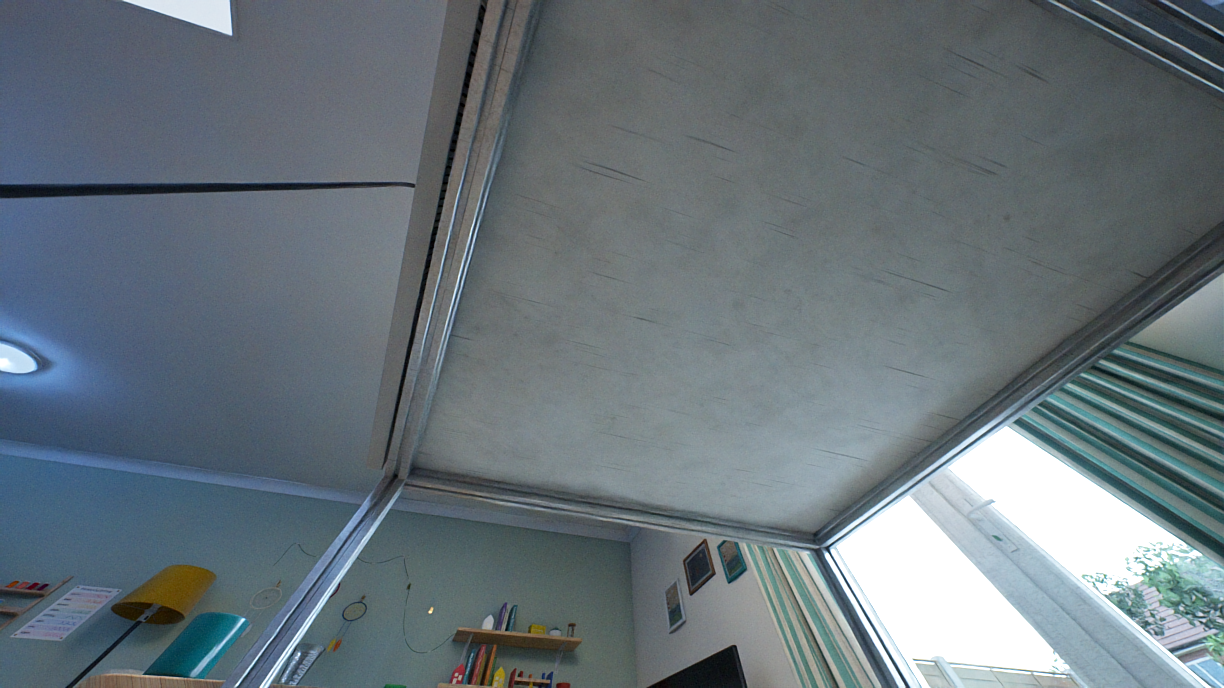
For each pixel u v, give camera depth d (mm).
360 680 2303
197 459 3072
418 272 564
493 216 545
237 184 289
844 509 956
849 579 908
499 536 3405
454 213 505
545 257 580
